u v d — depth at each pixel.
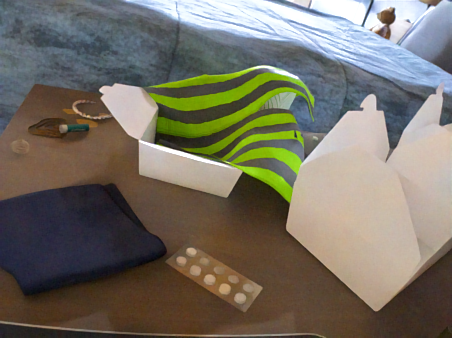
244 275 0.379
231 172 0.462
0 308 0.263
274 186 0.443
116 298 0.310
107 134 0.537
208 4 1.136
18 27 0.651
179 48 0.746
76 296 0.298
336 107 0.875
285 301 0.363
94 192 0.401
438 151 0.520
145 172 0.471
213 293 0.346
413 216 0.539
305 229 0.434
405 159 0.550
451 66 1.515
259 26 1.010
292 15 1.613
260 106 0.576
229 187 0.476
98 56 0.713
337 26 1.872
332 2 3.410
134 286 0.327
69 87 0.731
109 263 0.321
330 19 2.056
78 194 0.389
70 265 0.305
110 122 0.569
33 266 0.292
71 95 0.611
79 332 0.267
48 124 0.508
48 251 0.314
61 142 0.485
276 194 0.530
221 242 0.412
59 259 0.307
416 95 0.960
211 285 0.353
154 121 0.523
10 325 0.251
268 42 0.861
